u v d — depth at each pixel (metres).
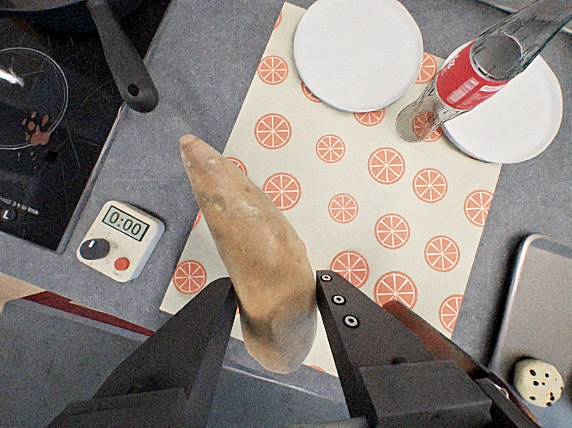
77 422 0.052
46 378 0.280
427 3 0.277
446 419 0.053
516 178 0.261
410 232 0.252
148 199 0.252
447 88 0.174
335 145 0.259
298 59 0.257
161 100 0.261
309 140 0.259
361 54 0.261
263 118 0.260
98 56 0.258
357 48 0.262
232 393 0.282
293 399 0.283
